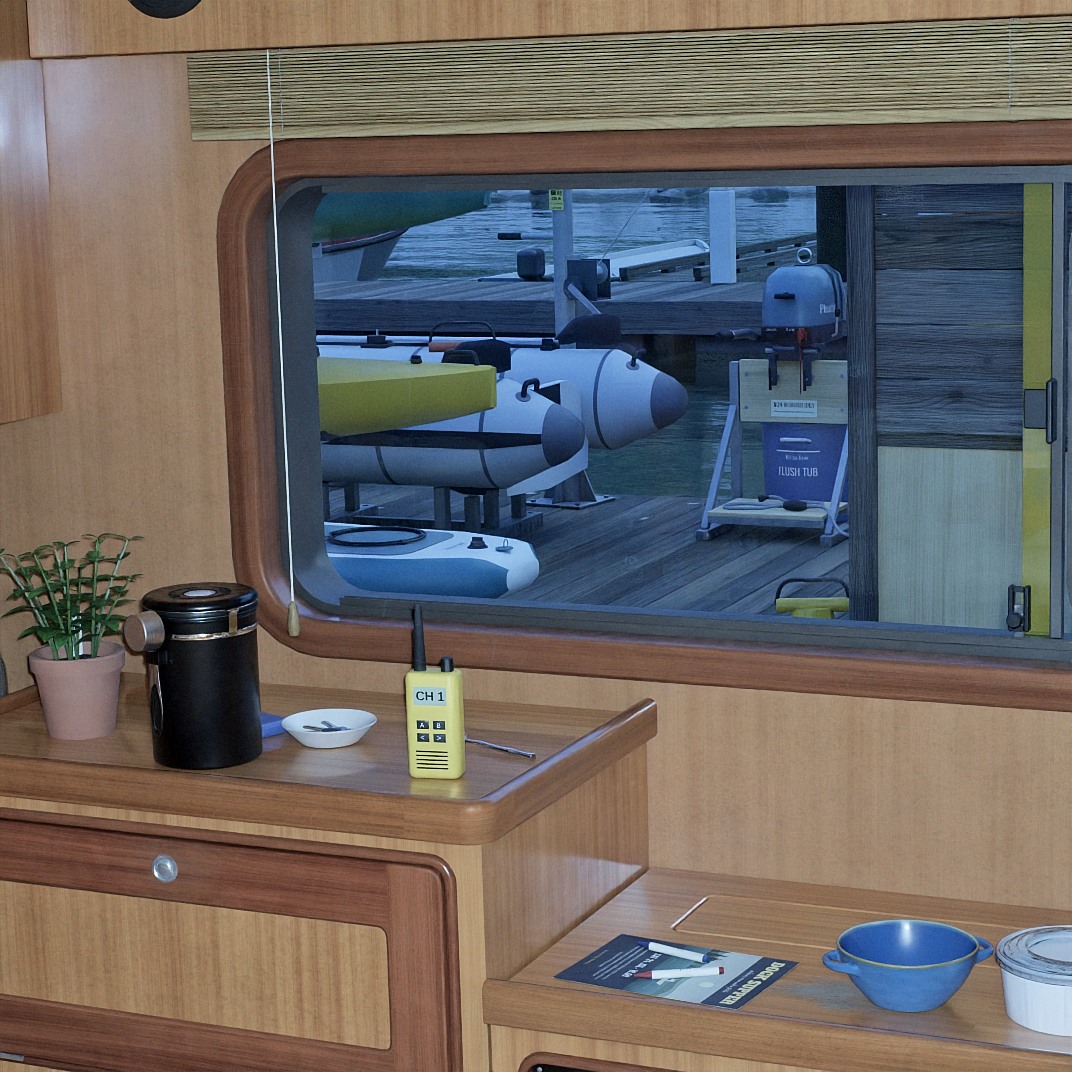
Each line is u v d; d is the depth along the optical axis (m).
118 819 2.644
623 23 2.630
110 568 3.141
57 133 3.065
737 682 2.793
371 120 2.815
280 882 2.558
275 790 2.534
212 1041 2.628
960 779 2.719
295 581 3.069
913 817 2.749
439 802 2.459
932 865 2.750
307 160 2.909
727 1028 2.365
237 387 3.000
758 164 2.683
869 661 2.726
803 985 2.485
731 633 2.839
